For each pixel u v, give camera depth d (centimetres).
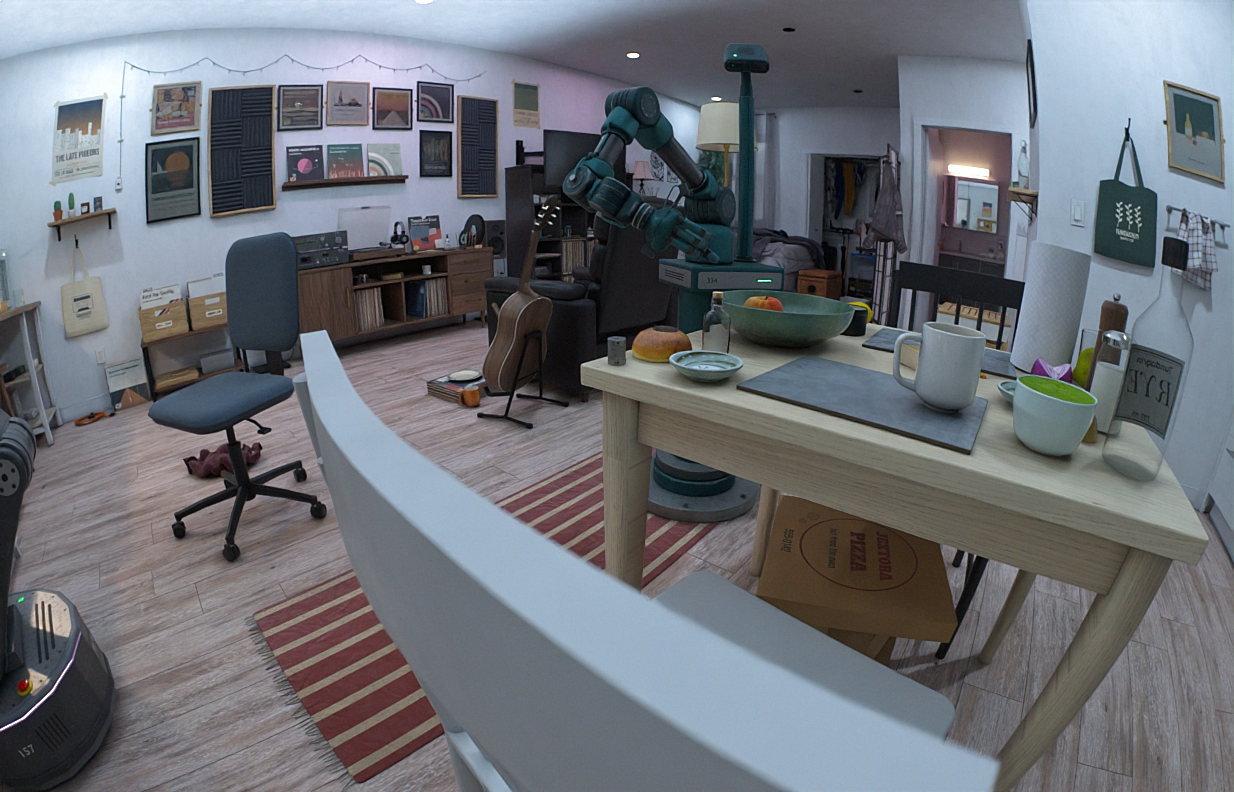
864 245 399.6
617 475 77.1
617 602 8.5
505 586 8.8
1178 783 37.2
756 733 5.7
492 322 301.3
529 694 9.0
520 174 467.3
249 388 144.6
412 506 11.3
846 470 53.8
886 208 365.4
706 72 508.6
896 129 547.9
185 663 91.7
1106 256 146.9
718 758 5.6
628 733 6.9
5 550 47.9
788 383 62.9
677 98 645.0
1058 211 159.9
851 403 55.9
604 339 280.2
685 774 6.2
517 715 9.8
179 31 224.4
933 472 43.2
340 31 319.8
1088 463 39.1
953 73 327.6
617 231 240.2
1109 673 76.0
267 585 126.3
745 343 85.4
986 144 472.1
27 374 187.6
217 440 221.5
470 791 49.7
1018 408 43.7
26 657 51.4
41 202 188.7
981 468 40.4
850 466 53.4
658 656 7.2
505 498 180.5
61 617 65.8
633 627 7.9
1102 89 123.6
